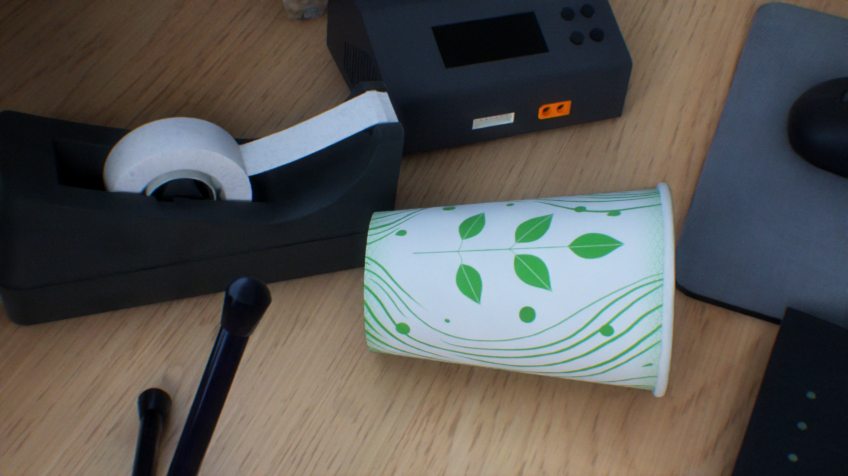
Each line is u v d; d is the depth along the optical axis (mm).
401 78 609
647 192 518
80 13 689
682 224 614
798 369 530
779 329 544
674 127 662
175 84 655
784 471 495
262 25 694
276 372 535
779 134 658
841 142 623
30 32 675
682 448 524
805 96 651
